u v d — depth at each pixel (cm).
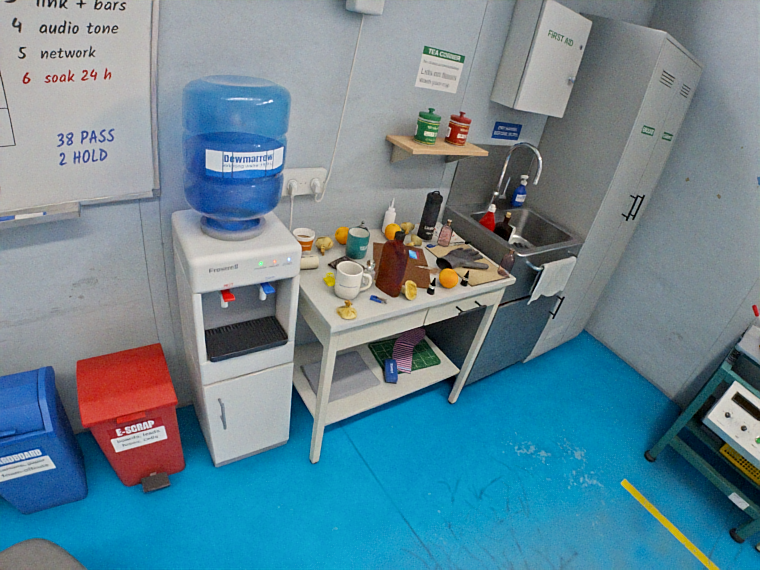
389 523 142.9
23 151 84.5
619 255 230.8
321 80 123.4
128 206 111.3
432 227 166.7
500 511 153.8
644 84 149.0
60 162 91.8
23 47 72.8
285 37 109.3
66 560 72.3
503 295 171.8
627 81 154.9
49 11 72.1
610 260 225.8
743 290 185.5
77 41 78.9
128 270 121.9
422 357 192.2
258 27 103.5
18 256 97.7
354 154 146.3
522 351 217.5
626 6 178.2
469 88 157.0
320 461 160.2
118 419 108.1
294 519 137.3
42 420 96.9
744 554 142.3
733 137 175.8
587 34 153.6
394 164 158.9
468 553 136.8
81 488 117.9
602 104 167.5
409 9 123.9
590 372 239.6
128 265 121.0
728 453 166.8
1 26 68.8
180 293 123.0
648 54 143.8
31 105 80.2
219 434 135.1
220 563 117.4
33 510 109.6
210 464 147.9
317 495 147.3
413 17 126.5
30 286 104.2
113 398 110.6
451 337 200.9
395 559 131.2
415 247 162.9
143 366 123.4
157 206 116.7
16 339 108.8
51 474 105.7
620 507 160.3
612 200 183.9
